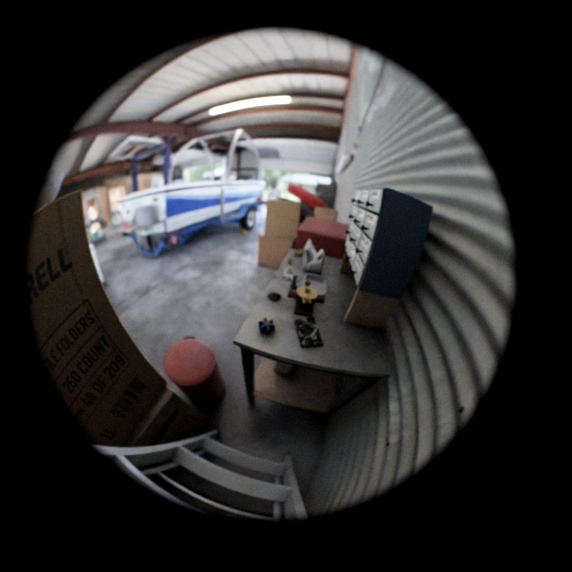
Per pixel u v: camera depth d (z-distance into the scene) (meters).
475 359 0.080
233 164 8.090
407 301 0.443
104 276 1.871
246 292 1.931
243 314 1.606
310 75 1.345
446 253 0.264
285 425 0.716
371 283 0.446
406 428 0.169
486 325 0.080
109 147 2.706
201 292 1.853
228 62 0.904
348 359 0.410
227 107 2.768
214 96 2.247
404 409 0.227
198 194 2.290
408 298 0.447
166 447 0.190
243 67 1.142
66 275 0.109
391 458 0.125
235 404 0.827
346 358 0.414
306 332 0.496
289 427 0.702
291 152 6.422
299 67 1.126
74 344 0.113
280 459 0.498
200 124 3.873
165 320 1.387
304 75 1.381
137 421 0.223
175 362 0.642
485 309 0.092
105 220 5.469
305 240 1.166
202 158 7.710
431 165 0.267
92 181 4.842
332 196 4.183
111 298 1.474
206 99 2.323
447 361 0.166
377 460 0.161
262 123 4.409
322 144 4.651
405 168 0.458
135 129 2.046
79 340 0.127
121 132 1.690
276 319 0.554
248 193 3.940
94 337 0.167
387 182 0.691
